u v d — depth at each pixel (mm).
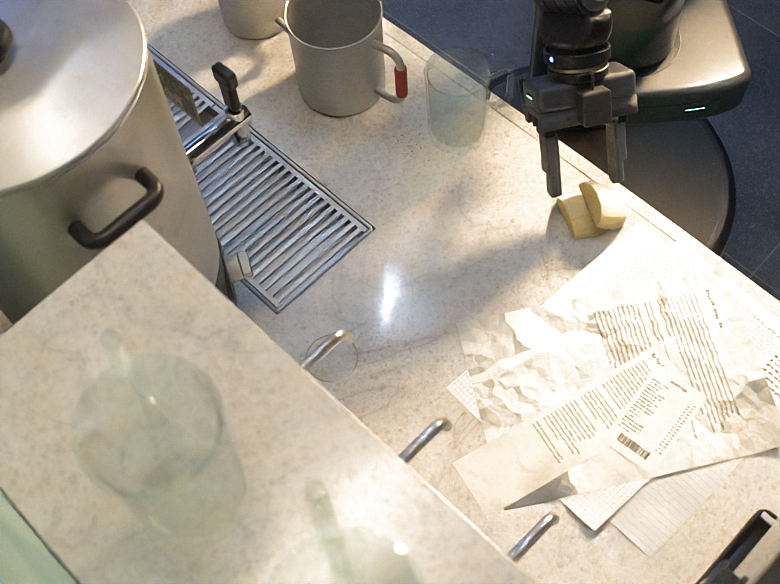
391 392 1053
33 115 690
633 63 1438
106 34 728
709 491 981
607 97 1027
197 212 896
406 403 1047
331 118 1226
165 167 798
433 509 567
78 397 612
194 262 908
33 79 701
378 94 1205
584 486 991
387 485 575
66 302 644
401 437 1029
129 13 745
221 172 1199
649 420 1018
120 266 654
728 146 2231
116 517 574
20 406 611
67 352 627
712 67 1452
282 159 1202
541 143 1086
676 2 1378
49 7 736
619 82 1046
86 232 727
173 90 826
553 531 974
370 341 1082
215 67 924
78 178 704
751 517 939
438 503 568
